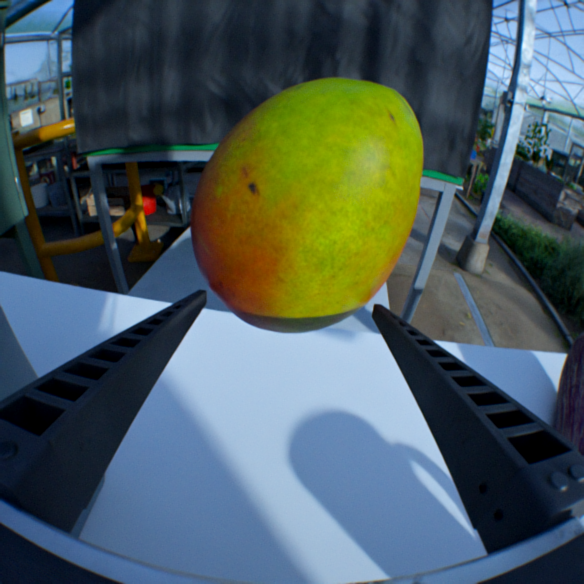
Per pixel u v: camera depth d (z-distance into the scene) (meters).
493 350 0.350
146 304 0.381
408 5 0.481
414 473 0.226
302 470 0.230
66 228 2.368
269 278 0.105
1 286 0.383
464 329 1.615
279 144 0.087
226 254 0.107
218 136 0.805
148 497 0.194
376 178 0.087
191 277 1.447
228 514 0.194
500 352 0.347
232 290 0.117
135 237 2.231
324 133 0.082
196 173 3.663
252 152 0.092
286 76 0.664
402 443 0.252
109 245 1.136
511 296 1.929
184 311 0.110
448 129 0.677
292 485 0.219
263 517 0.195
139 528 0.171
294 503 0.206
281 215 0.092
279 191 0.089
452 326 1.631
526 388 0.297
